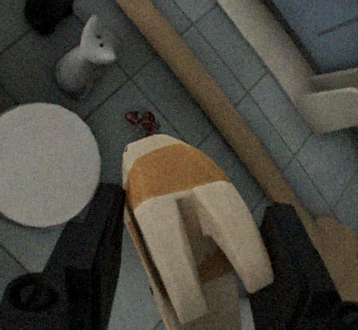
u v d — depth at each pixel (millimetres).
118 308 365
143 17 360
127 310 369
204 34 417
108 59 260
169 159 99
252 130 439
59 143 227
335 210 494
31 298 63
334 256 461
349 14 372
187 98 405
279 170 453
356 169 516
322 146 487
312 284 70
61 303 61
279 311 80
